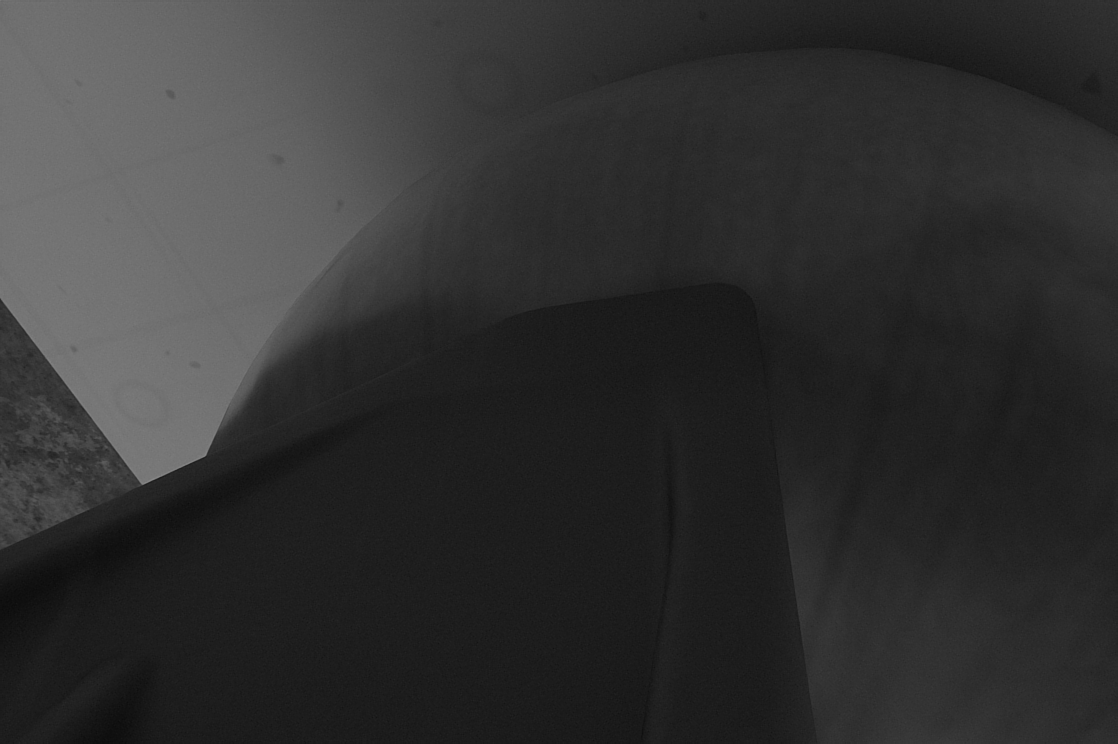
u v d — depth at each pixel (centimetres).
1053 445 8.4
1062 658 8.2
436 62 14.6
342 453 7.4
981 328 8.6
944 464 8.3
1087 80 13.2
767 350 8.5
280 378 10.2
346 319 10.0
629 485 6.7
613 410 7.3
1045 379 8.5
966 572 8.2
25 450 135.7
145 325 17.5
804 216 9.0
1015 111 10.1
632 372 7.5
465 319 9.3
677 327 8.0
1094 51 13.0
